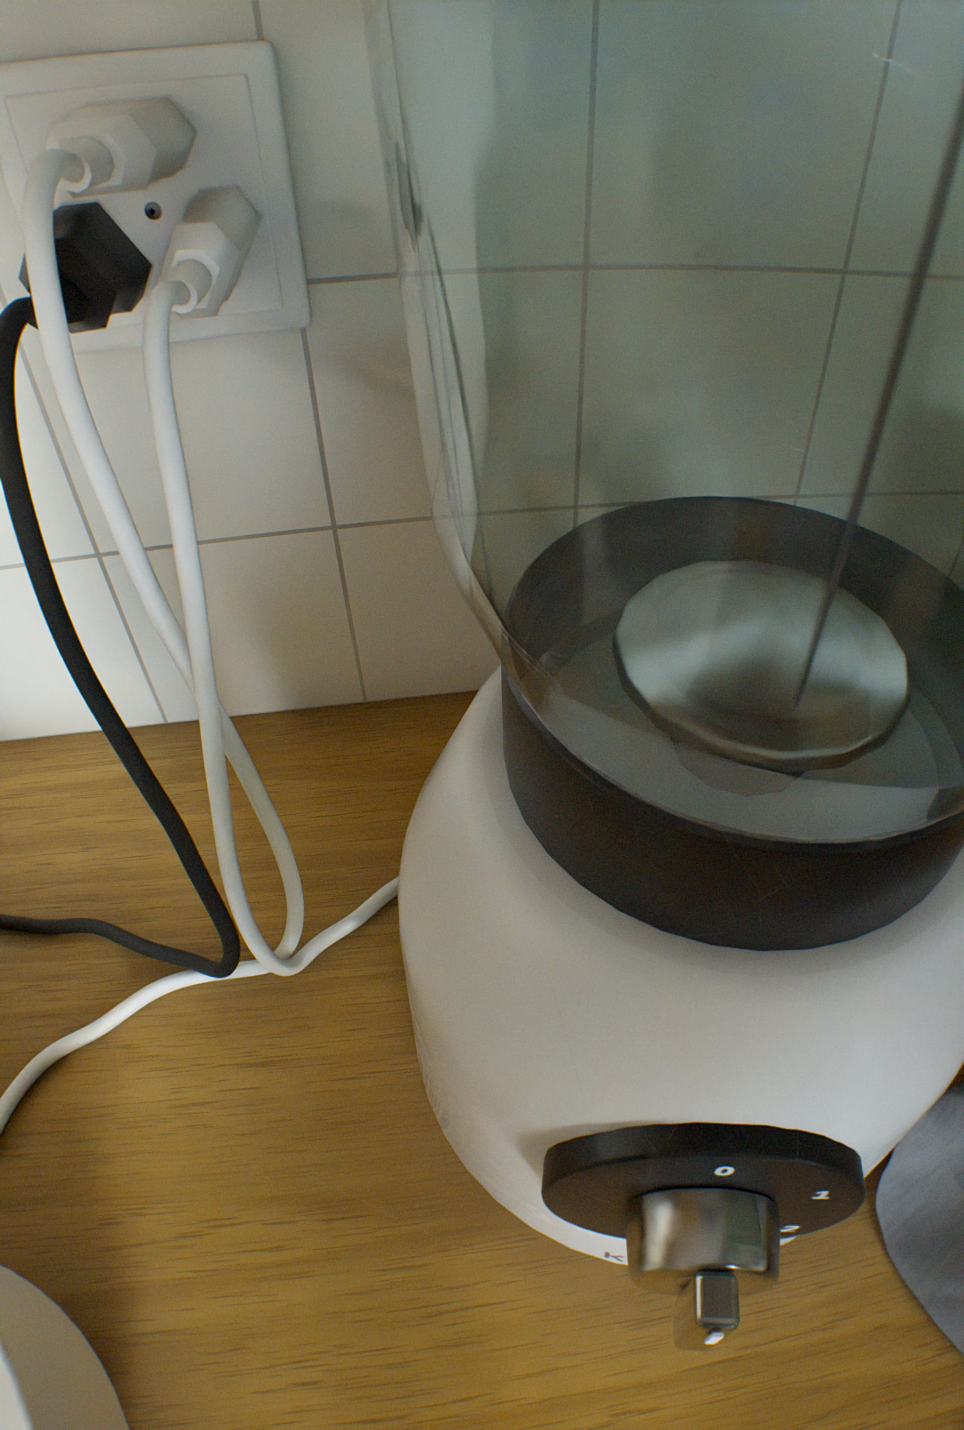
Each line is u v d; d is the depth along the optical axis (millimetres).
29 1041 269
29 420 270
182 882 322
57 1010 279
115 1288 216
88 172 166
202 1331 209
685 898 136
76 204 217
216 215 208
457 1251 229
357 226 247
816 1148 148
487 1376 205
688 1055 143
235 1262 223
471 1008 167
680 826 124
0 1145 243
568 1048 153
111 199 219
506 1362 208
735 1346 210
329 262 253
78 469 287
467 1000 168
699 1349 155
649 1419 198
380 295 264
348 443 302
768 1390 202
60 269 192
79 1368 176
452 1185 243
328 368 280
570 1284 223
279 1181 242
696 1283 143
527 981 155
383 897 315
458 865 169
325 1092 264
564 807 142
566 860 151
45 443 277
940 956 146
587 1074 153
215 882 323
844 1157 152
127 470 291
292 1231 231
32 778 358
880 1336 211
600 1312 217
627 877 139
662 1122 150
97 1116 252
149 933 304
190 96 204
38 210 145
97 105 196
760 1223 153
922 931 145
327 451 303
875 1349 209
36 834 336
